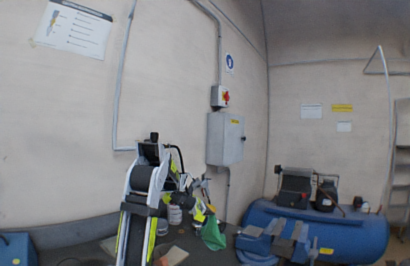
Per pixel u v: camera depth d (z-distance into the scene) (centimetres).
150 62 73.9
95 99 54.5
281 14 212.3
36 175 36.1
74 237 41.7
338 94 166.7
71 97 47.0
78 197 47.8
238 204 156.9
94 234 48.5
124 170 64.5
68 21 41.5
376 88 131.5
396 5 84.2
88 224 47.4
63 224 39.8
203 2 105.3
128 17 57.3
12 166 29.3
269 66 228.2
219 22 115.6
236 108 145.1
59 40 40.4
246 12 174.2
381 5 103.9
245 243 48.1
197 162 103.2
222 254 50.1
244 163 162.8
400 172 102.4
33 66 34.5
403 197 92.2
